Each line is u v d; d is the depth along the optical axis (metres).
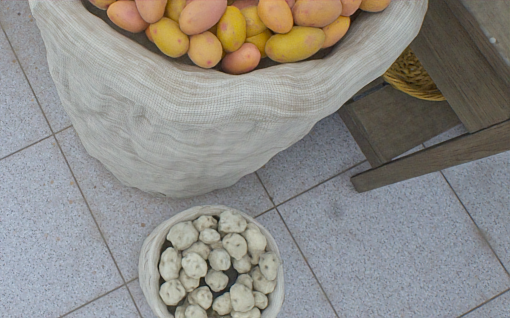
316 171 1.037
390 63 0.437
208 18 0.401
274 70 0.419
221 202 1.024
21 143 1.059
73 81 0.549
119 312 0.977
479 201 1.018
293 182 1.032
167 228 0.627
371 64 0.426
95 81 0.506
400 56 0.935
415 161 0.805
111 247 1.006
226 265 0.584
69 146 1.056
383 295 0.978
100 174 1.041
